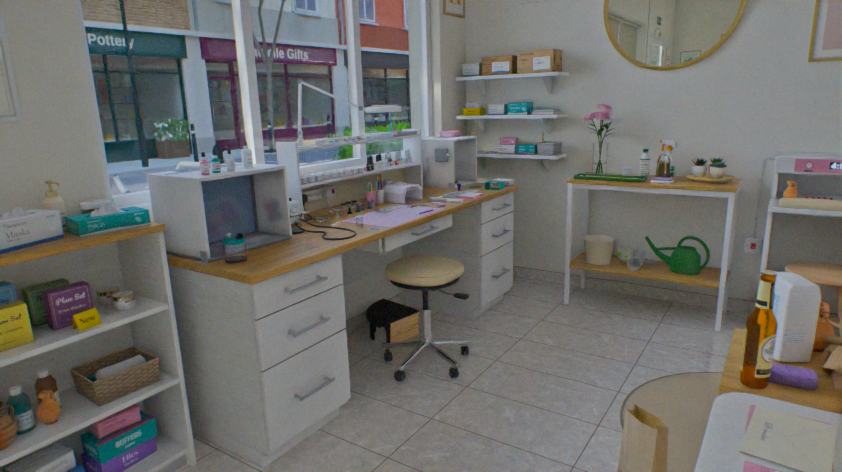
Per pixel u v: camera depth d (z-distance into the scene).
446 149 3.294
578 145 3.643
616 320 3.247
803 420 0.921
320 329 2.108
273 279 1.884
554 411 2.329
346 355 2.256
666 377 2.569
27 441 1.612
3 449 1.574
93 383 1.759
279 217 2.259
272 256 1.999
